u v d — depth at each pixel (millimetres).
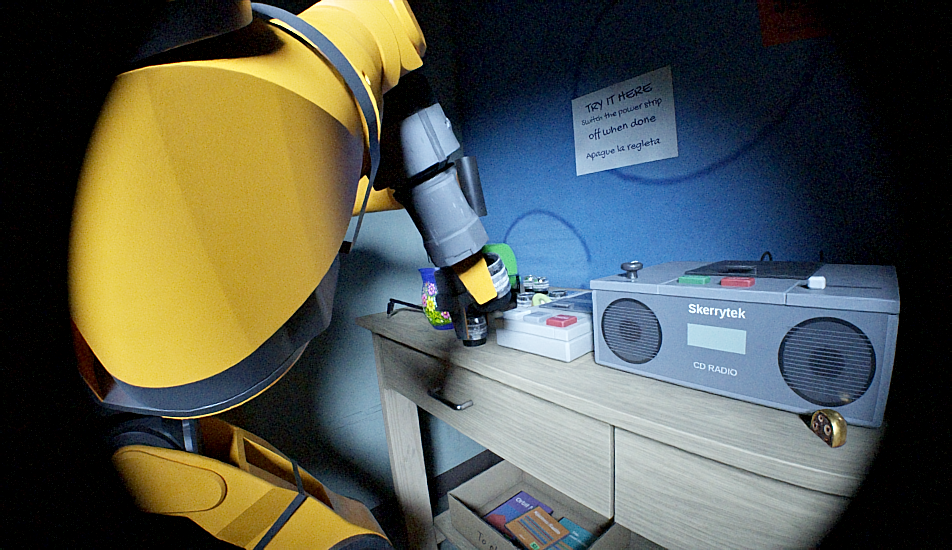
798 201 676
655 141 886
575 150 1071
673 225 887
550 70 1099
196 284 85
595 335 492
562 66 1063
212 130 72
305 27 105
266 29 98
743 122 731
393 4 218
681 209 866
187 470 366
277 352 119
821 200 644
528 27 1136
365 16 205
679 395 394
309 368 1130
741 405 353
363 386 1246
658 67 851
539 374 491
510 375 502
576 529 971
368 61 154
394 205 609
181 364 93
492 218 1402
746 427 314
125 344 82
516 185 1280
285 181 94
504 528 1001
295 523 470
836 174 616
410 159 292
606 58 952
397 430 987
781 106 670
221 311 94
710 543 338
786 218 698
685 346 395
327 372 1167
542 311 631
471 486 1088
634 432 364
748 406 349
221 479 390
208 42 74
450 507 1033
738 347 350
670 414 356
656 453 379
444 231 320
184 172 71
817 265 419
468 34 1360
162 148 65
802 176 663
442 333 740
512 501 1112
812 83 617
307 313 125
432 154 298
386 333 815
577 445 465
